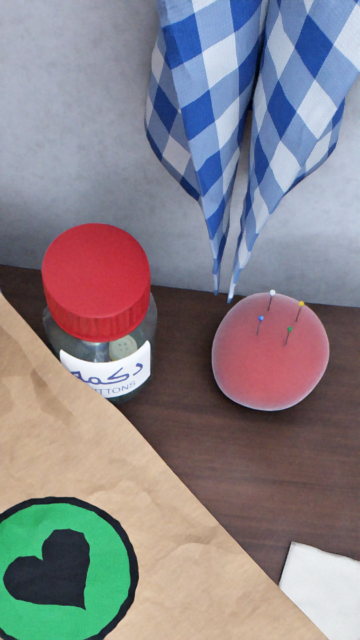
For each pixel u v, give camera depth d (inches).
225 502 17.11
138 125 15.55
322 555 16.76
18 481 17.08
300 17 10.01
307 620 16.17
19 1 13.69
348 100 14.59
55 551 16.66
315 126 10.86
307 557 16.72
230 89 11.29
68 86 14.99
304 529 16.97
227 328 16.70
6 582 16.44
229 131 11.89
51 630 16.18
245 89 11.53
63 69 14.70
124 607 16.35
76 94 15.12
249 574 16.57
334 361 18.11
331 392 17.89
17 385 17.20
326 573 16.66
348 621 16.30
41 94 15.23
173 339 18.18
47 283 14.96
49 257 15.11
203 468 17.32
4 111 15.69
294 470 17.35
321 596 16.49
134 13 13.60
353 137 15.27
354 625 16.28
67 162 16.59
